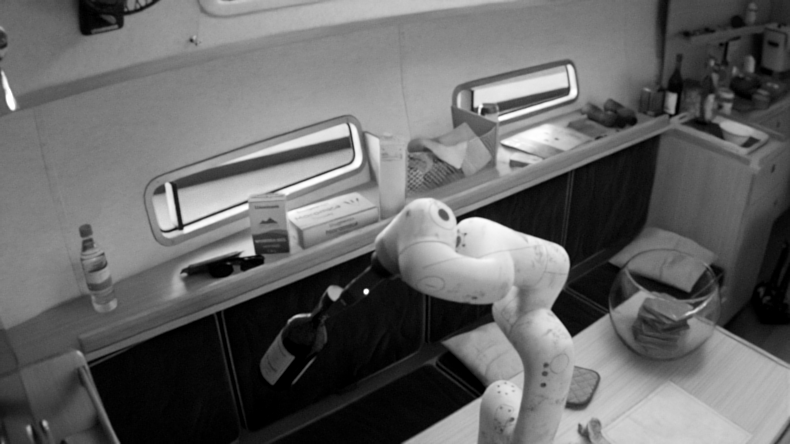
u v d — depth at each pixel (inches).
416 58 82.04
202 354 59.03
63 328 53.10
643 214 106.13
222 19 40.91
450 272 33.01
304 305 65.44
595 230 96.73
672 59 118.39
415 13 53.34
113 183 59.16
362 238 65.75
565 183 87.26
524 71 95.50
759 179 91.31
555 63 99.80
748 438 50.88
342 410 73.01
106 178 58.61
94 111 55.88
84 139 55.90
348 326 70.42
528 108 98.35
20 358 48.86
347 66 75.48
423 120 84.63
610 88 109.62
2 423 12.61
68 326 53.42
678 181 101.79
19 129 50.84
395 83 81.03
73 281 56.96
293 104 72.22
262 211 62.89
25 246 53.35
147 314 52.90
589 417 55.47
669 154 101.74
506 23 91.08
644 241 98.89
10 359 22.83
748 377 58.35
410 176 76.74
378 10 50.18
